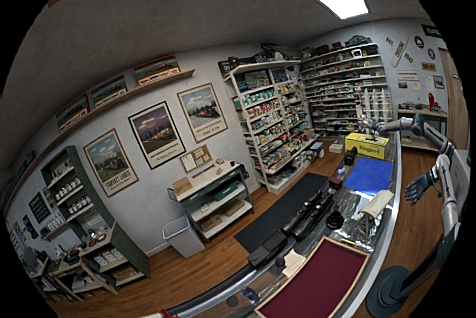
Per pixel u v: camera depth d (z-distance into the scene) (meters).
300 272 0.410
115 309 0.702
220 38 1.763
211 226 1.892
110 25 0.559
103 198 1.424
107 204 1.456
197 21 1.139
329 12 1.196
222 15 1.163
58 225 0.887
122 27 0.676
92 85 1.167
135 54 1.210
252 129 2.322
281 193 2.328
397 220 0.811
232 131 2.337
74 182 1.048
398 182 0.482
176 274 1.403
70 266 0.612
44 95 0.484
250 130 2.151
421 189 0.208
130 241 1.560
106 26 0.537
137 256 1.463
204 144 2.110
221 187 2.136
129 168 1.610
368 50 1.548
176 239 1.539
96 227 1.324
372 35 1.287
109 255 1.165
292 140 2.695
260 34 1.961
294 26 1.777
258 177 2.721
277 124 2.505
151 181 1.784
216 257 1.569
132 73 1.470
